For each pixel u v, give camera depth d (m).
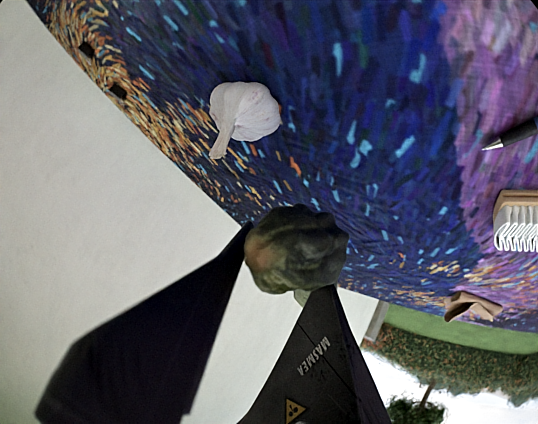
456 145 0.104
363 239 0.298
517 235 0.085
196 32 0.125
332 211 0.278
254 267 0.051
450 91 0.078
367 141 0.154
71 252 0.408
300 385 0.063
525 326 0.170
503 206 0.093
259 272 0.050
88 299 0.445
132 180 0.525
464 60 0.056
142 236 0.568
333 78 0.121
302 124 0.176
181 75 0.181
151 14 0.112
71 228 0.406
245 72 0.150
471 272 0.199
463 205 0.138
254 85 0.139
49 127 0.311
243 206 0.438
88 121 0.395
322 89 0.134
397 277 0.350
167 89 0.211
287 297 1.149
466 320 0.341
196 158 0.347
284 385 0.069
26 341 0.250
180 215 0.653
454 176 0.124
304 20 0.091
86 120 0.390
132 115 0.313
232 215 0.537
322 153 0.195
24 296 0.279
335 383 0.054
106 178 0.467
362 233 0.285
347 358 0.057
